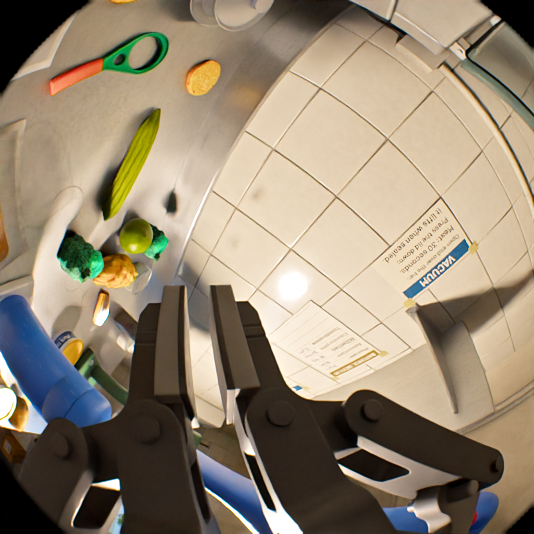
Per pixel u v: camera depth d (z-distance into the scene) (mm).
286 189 397
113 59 72
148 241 345
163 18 66
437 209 331
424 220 351
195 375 1005
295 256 474
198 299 640
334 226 415
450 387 332
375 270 442
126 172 220
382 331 529
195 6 69
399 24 91
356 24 165
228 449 1606
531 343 391
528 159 175
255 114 318
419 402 403
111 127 158
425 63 164
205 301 636
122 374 1477
